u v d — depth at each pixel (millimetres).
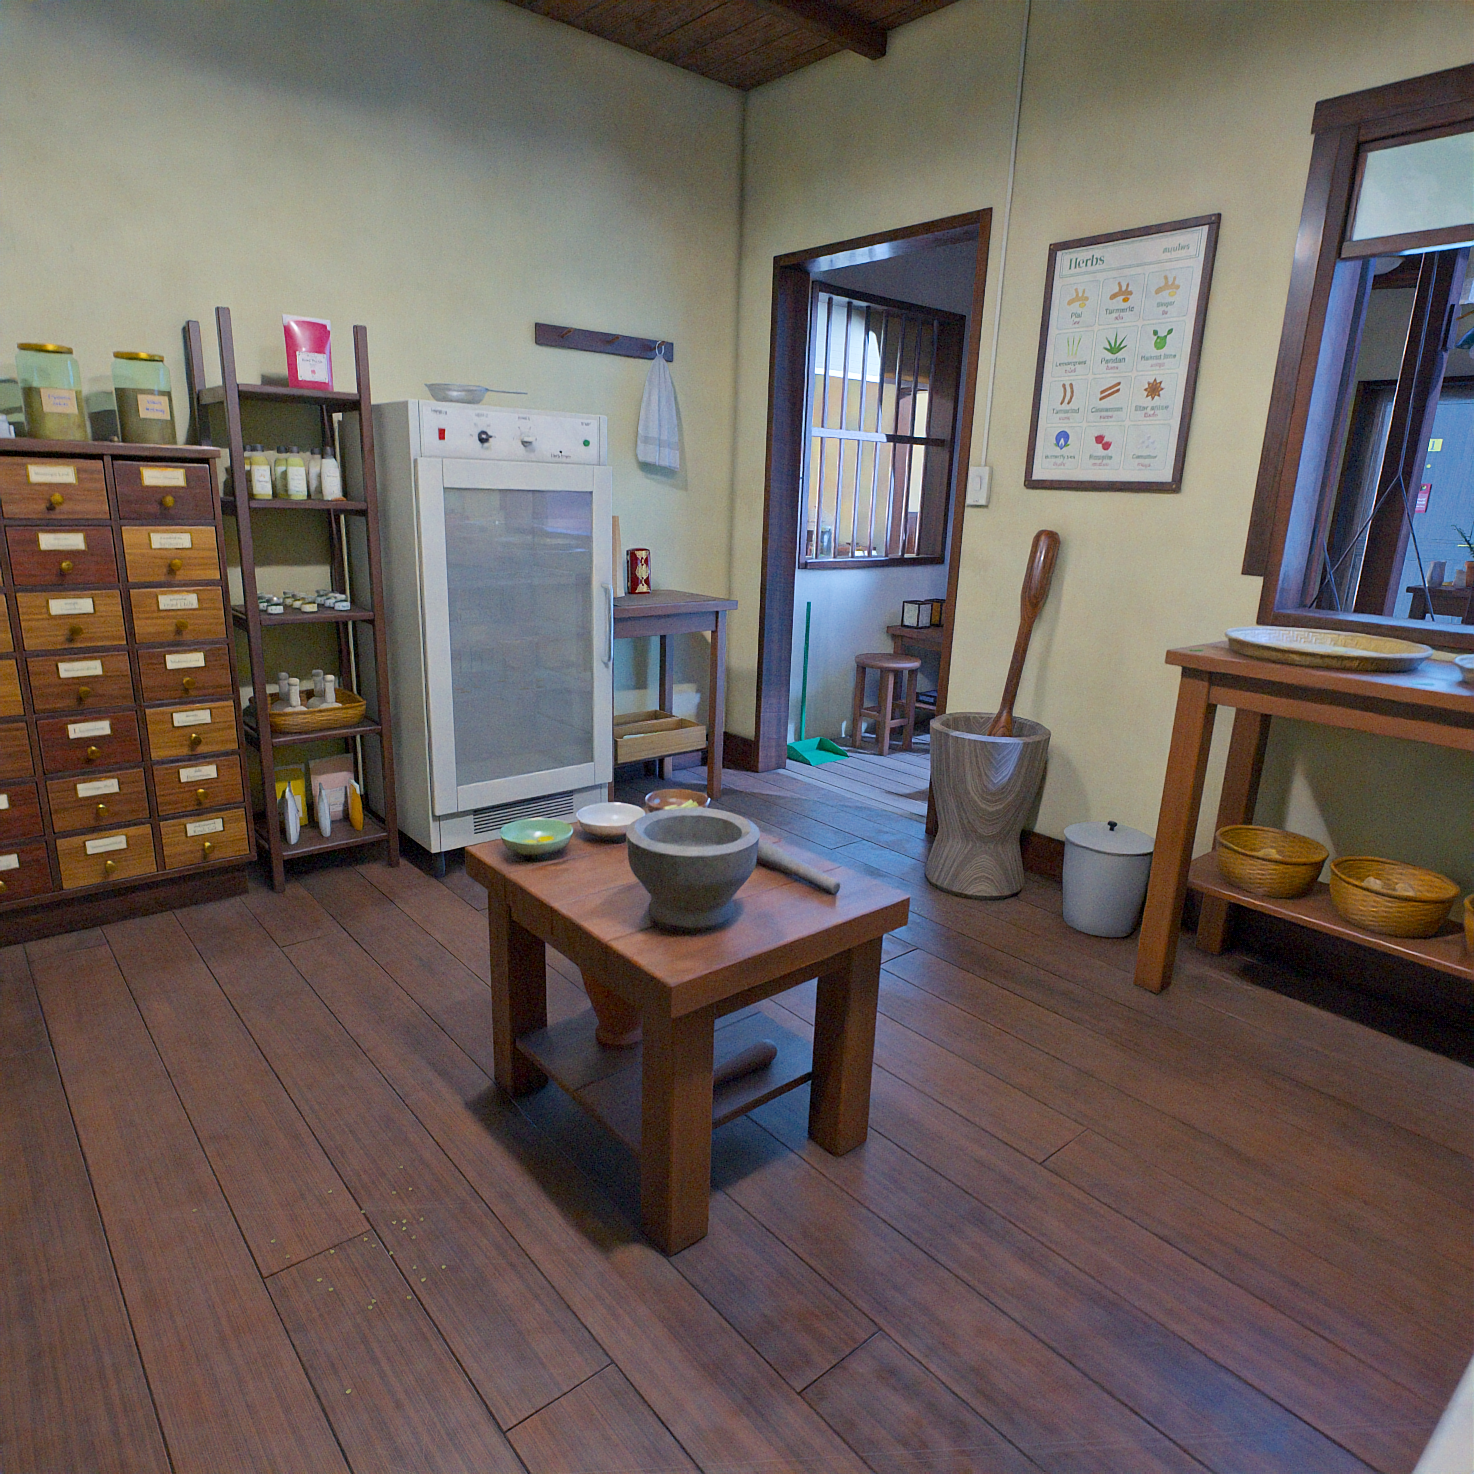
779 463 3946
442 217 3123
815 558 4600
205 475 2524
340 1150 1798
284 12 2726
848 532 8986
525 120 3226
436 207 3104
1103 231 2760
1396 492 3815
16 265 2475
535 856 1847
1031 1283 1548
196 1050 2092
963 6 2991
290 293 2890
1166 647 2795
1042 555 2959
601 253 3507
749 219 3827
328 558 3127
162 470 2458
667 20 3186
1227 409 2576
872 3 3030
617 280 3572
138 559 2468
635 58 3427
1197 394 2629
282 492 2831
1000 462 3123
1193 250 2573
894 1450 1271
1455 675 2067
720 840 1659
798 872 1768
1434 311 3641
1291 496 2479
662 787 4018
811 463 9218
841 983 1742
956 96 3054
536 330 3395
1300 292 2400
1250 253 2479
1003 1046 2213
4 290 2470
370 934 2647
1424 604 5461
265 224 2809
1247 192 2464
